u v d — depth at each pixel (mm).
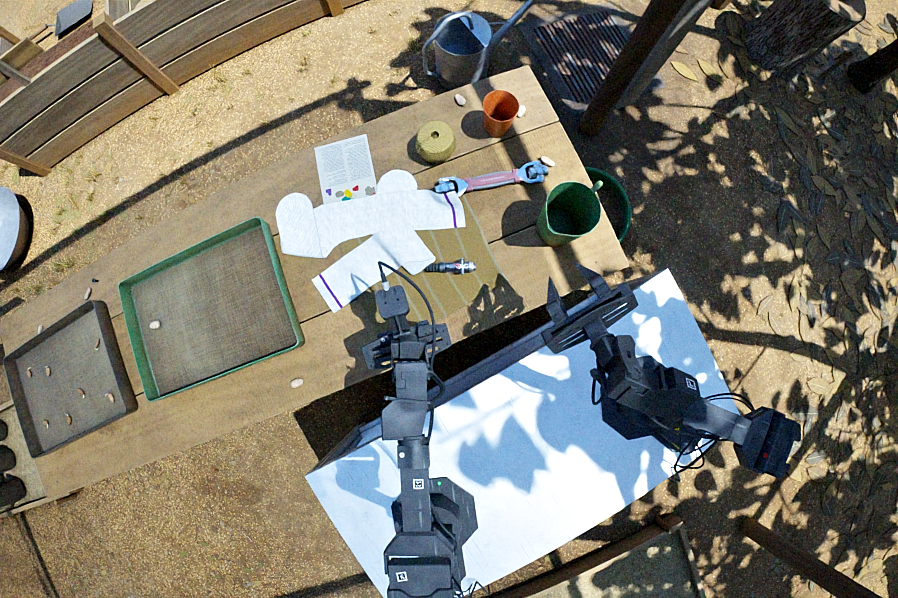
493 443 961
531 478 952
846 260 1626
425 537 537
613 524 1512
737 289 1614
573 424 966
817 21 1332
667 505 1519
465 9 1744
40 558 1450
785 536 1492
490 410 969
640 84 1500
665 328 990
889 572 1452
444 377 1574
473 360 1581
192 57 1580
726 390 973
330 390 863
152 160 1666
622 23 1741
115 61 1365
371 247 890
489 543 934
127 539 1481
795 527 1497
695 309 1604
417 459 564
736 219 1646
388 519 940
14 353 824
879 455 1521
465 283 886
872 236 1647
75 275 885
